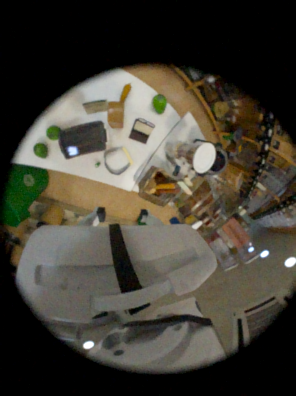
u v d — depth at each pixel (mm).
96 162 280
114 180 402
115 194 1265
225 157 240
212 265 54
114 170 357
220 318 483
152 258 56
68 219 971
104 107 95
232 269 1772
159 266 54
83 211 1124
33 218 406
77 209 1039
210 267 52
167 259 61
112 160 311
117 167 351
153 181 424
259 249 1364
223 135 684
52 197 663
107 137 181
